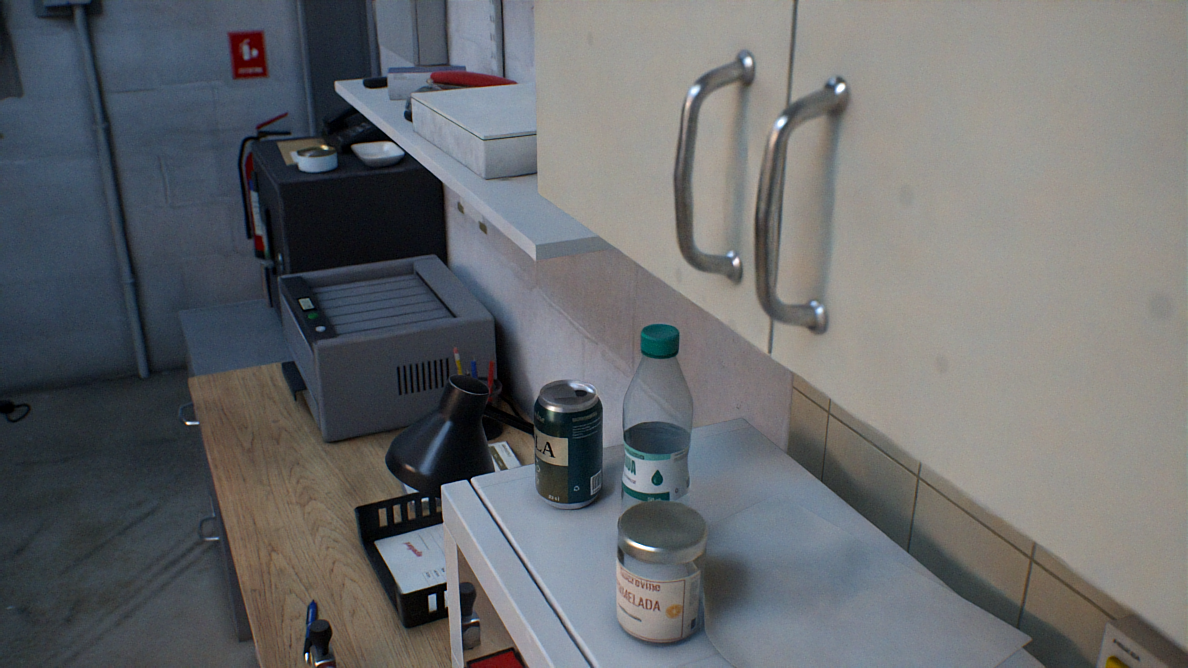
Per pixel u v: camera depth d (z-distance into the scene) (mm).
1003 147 485
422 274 2350
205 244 3983
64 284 3834
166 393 3908
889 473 1126
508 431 2122
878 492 1148
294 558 1739
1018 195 482
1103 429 460
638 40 789
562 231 1214
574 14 885
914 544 1107
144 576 2921
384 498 1901
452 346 2107
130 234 3863
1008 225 490
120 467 3438
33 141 3628
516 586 957
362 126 2602
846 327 615
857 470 1177
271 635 1568
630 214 850
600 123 873
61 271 3814
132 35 3633
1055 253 468
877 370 596
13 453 3516
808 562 986
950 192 521
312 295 2220
